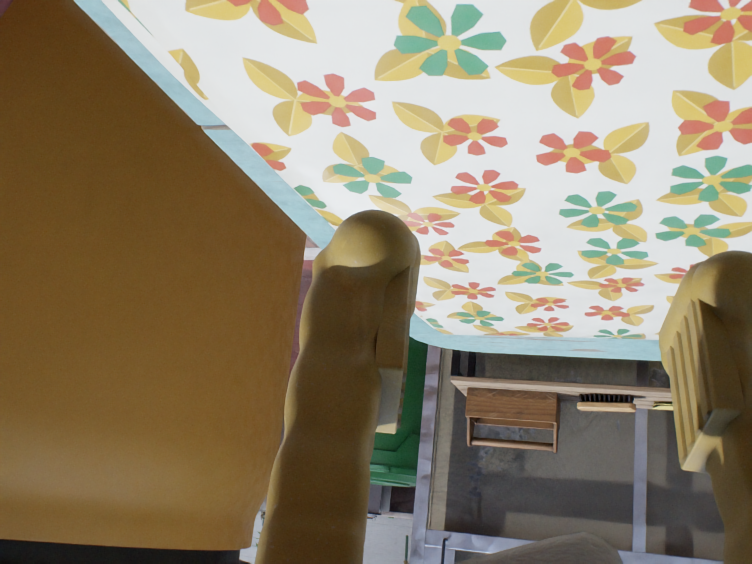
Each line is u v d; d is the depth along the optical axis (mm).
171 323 993
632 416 2662
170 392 983
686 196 457
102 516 927
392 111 395
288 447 151
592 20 309
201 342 1028
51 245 910
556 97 369
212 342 1044
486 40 330
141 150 989
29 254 896
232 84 382
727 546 156
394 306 173
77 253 924
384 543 6728
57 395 889
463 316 753
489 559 60
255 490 1169
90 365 915
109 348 932
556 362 2717
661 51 326
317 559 136
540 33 321
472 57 344
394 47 341
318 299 176
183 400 998
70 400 896
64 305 907
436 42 334
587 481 2643
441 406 2831
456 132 411
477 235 547
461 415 2805
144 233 978
